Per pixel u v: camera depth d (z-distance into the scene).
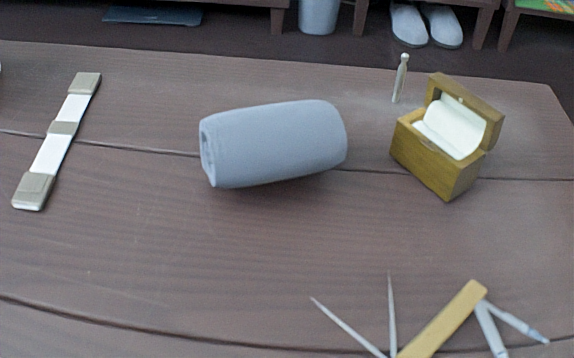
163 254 0.279
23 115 0.382
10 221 0.291
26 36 1.404
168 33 1.429
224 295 0.258
